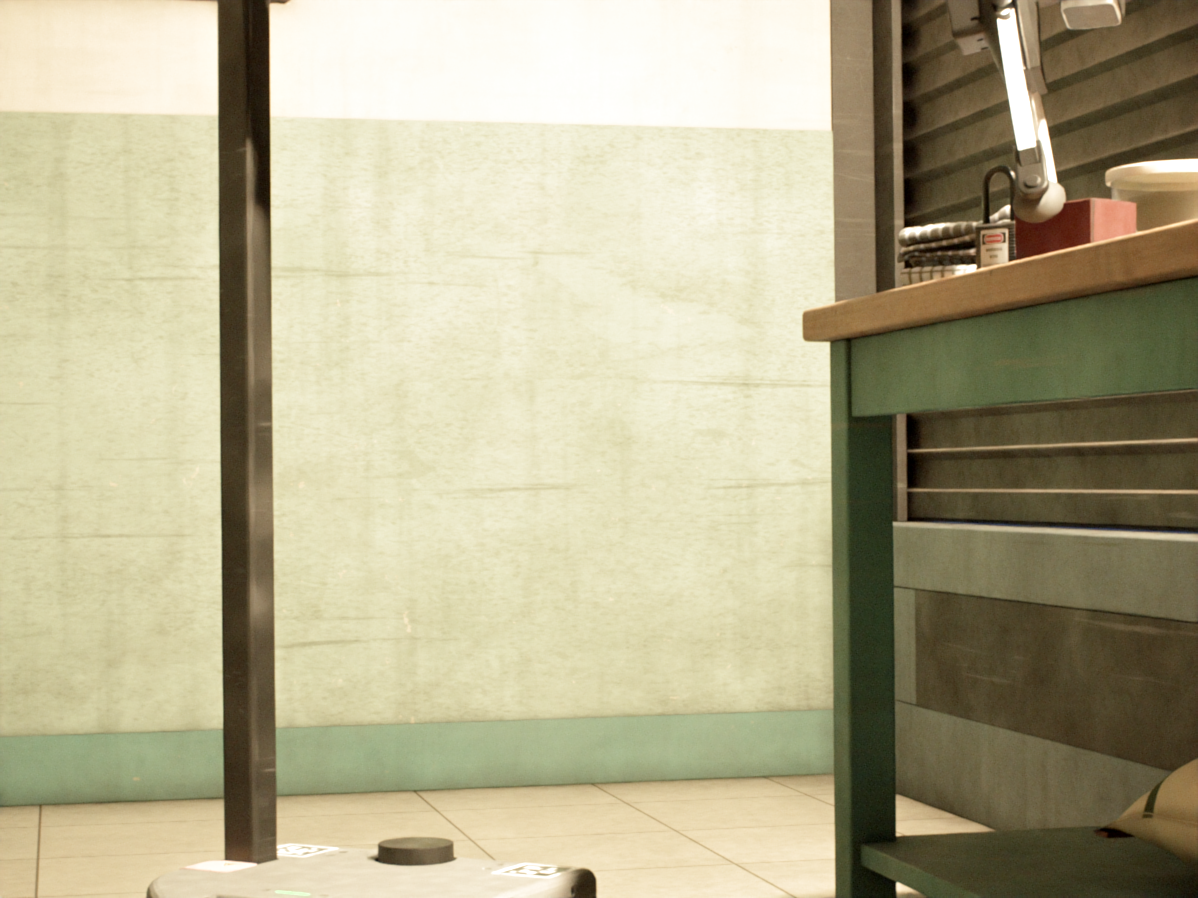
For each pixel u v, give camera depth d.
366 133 3.785
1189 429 2.957
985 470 3.614
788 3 3.953
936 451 3.781
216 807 3.615
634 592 3.884
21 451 3.659
